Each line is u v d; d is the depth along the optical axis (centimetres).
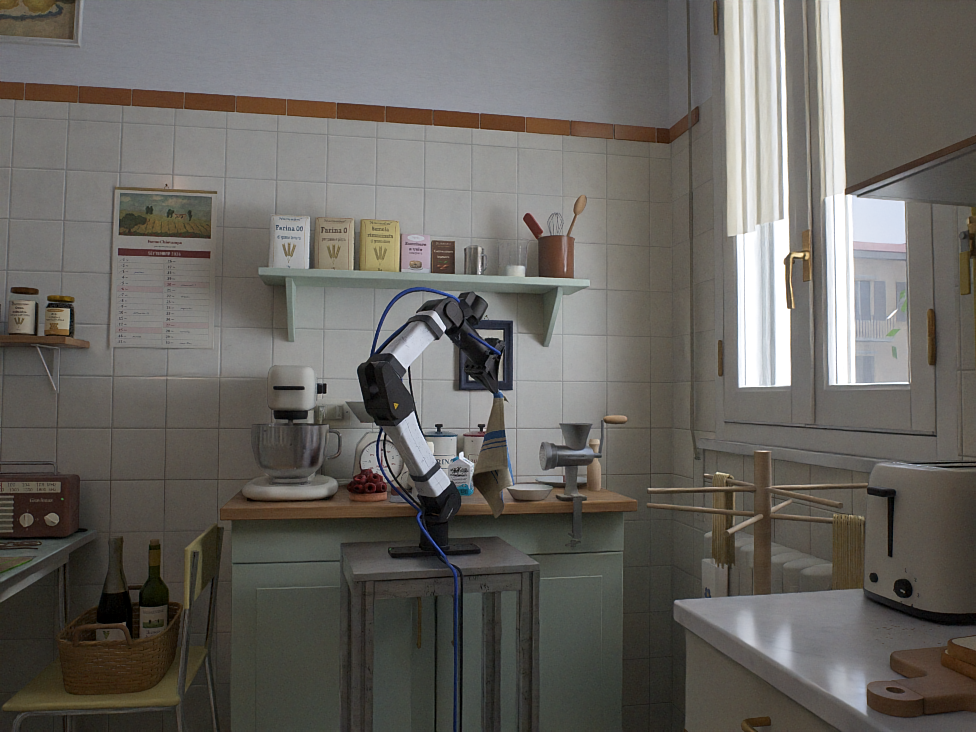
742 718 88.0
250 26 227.4
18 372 211.3
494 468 178.7
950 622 90.6
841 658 79.6
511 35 243.1
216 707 202.0
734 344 208.8
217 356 222.0
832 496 165.2
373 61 234.2
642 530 245.1
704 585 183.2
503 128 241.0
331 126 231.0
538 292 237.6
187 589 169.4
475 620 193.0
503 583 155.6
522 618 156.3
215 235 222.8
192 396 220.2
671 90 251.2
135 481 216.2
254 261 225.1
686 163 239.7
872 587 100.6
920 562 92.5
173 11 223.2
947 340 133.4
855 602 101.7
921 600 92.1
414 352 162.4
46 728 208.9
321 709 184.9
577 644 197.9
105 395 215.6
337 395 228.2
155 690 171.6
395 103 235.0
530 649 157.2
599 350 244.6
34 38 214.3
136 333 217.5
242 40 226.8
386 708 187.9
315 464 195.1
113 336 216.2
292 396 193.3
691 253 229.9
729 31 212.6
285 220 215.8
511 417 238.2
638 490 245.3
